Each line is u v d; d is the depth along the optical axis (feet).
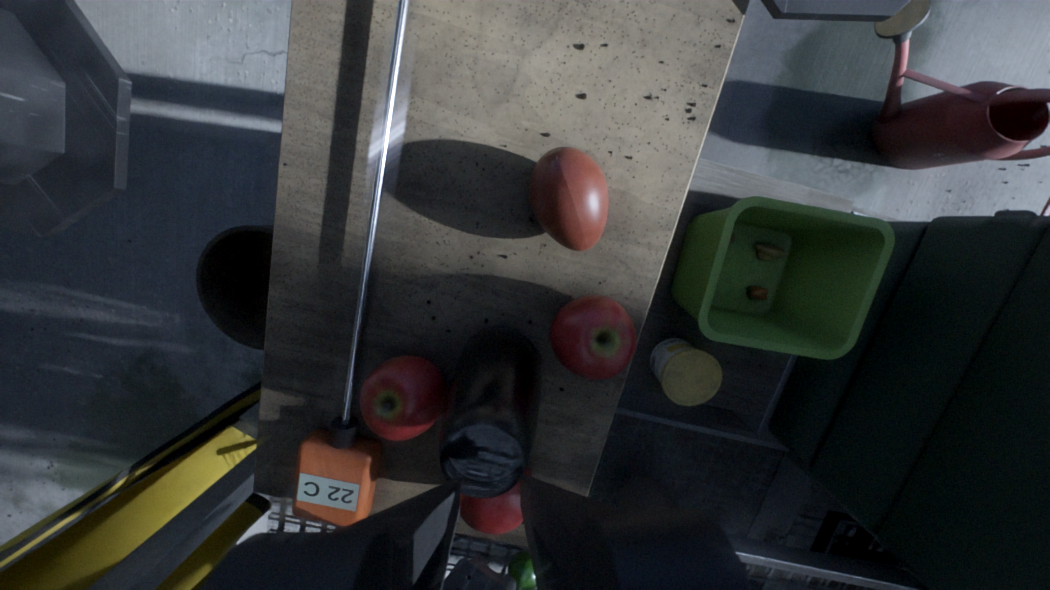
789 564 1.719
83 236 3.358
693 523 0.187
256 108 3.116
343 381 1.117
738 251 1.933
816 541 3.164
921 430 1.470
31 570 1.107
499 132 0.956
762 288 1.915
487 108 0.943
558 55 0.915
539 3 0.889
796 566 1.721
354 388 1.123
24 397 3.728
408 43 0.908
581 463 1.187
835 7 0.867
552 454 1.180
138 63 3.033
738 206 1.416
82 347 3.607
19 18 0.864
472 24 0.899
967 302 1.419
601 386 1.125
